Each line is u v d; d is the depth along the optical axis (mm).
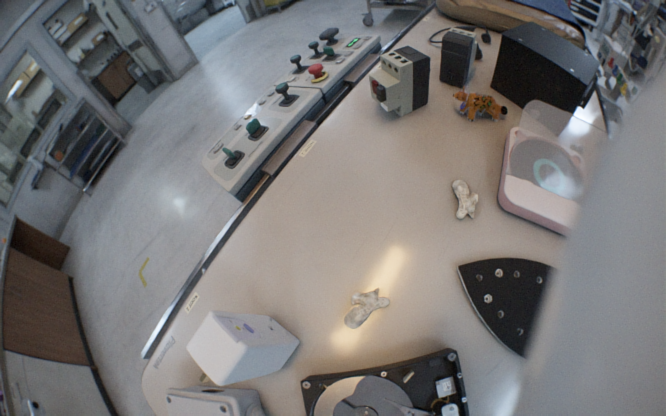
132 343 1026
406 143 316
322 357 208
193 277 309
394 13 2346
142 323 1091
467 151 287
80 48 2589
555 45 212
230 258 289
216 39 3480
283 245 282
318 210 295
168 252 1315
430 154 298
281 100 428
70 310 1116
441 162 288
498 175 259
